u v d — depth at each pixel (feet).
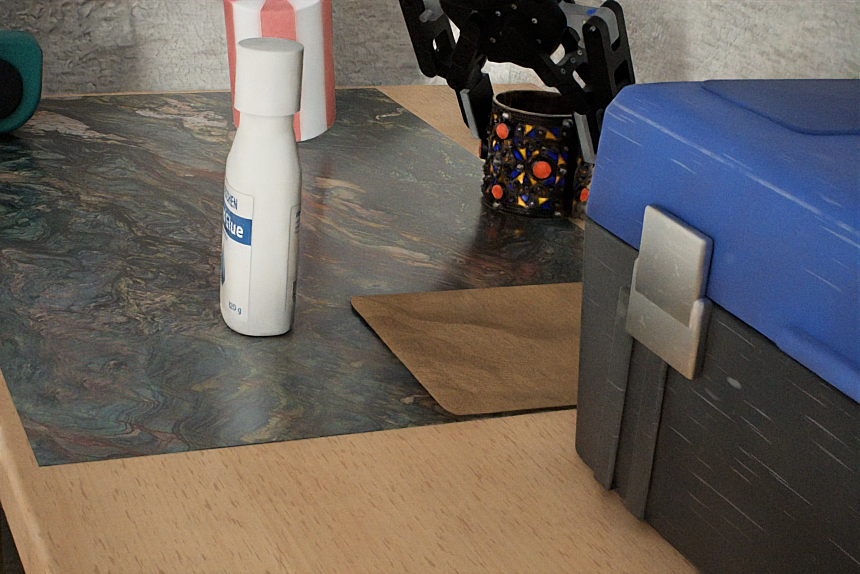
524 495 2.012
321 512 1.927
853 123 1.823
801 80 2.020
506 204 3.085
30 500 1.887
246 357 2.341
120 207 2.938
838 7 2.998
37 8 3.742
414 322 2.513
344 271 2.717
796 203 1.616
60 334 2.360
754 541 1.731
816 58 3.075
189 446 2.056
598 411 2.040
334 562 1.819
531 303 2.636
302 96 3.361
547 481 2.054
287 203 2.344
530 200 3.061
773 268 1.649
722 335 1.742
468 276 2.745
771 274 1.652
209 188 3.089
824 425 1.584
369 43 4.124
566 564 1.858
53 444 2.025
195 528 1.863
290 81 2.314
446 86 4.059
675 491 1.881
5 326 2.370
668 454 1.886
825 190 1.594
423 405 2.237
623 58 2.838
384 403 2.232
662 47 3.594
